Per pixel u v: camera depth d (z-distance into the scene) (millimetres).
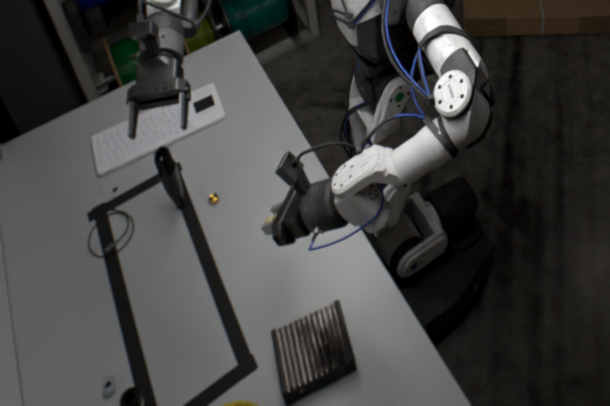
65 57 2834
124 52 2656
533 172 2694
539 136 2840
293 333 1313
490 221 2520
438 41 1195
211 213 1593
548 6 3356
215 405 1256
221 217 1584
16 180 1670
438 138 1113
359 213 1149
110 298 1425
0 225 1567
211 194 1620
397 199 1840
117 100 1888
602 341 2159
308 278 1461
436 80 3111
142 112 1851
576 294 2287
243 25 2926
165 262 1492
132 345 1345
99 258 1500
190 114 1817
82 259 1497
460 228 2194
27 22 2342
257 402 1261
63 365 1313
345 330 1317
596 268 2361
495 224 2509
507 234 2475
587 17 3297
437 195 2185
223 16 2881
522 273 2352
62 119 1832
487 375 2082
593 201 2581
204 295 1431
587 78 3107
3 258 1495
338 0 1464
